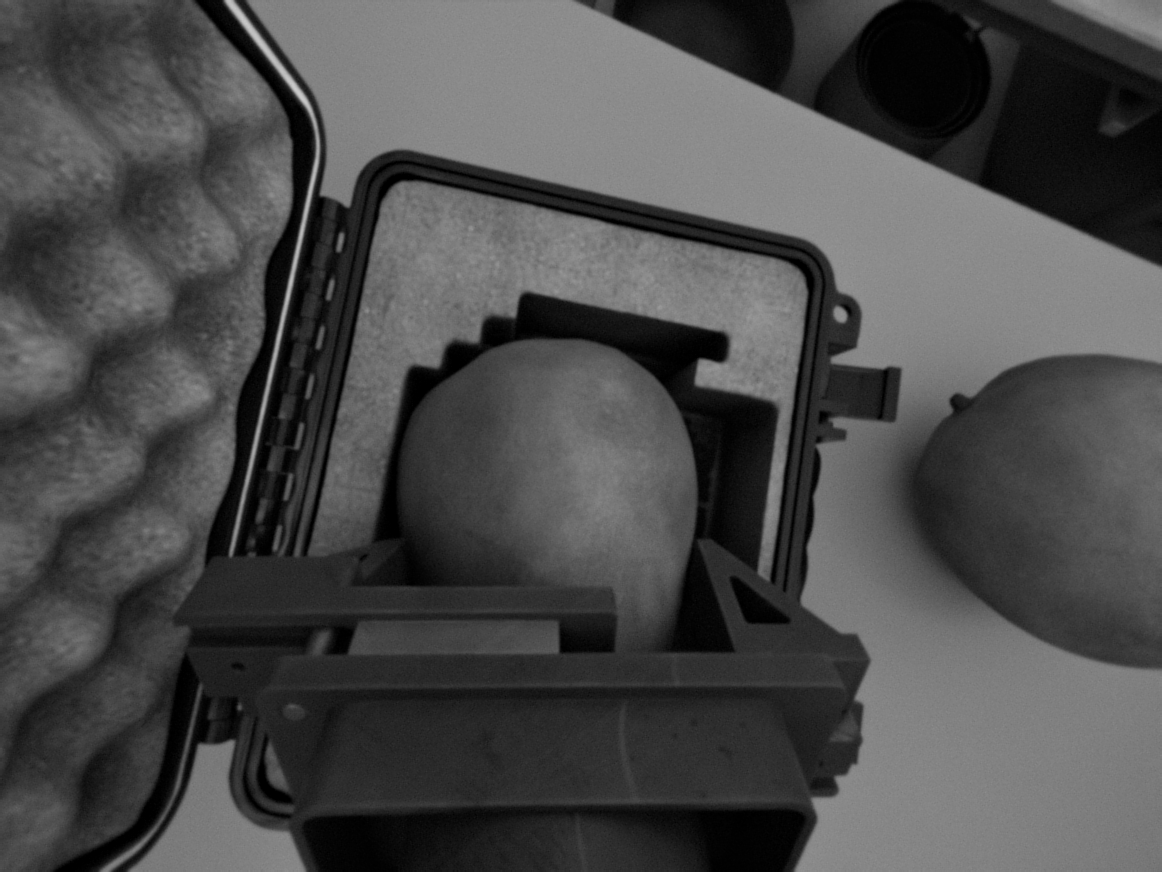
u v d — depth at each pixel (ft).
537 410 0.525
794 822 0.338
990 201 0.968
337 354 0.618
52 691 0.432
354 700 0.353
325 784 0.314
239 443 0.561
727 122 0.925
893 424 0.919
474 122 0.877
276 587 0.410
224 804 0.768
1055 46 1.538
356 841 0.407
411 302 0.639
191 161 0.457
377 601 0.402
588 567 0.514
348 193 0.847
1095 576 0.671
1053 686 0.916
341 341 0.620
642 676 0.359
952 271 0.951
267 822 0.577
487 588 0.415
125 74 0.415
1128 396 0.651
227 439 0.547
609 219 0.670
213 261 0.498
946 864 0.875
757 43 2.708
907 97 2.751
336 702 0.354
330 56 0.859
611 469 0.513
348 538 0.613
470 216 0.655
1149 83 1.549
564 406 0.523
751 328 0.683
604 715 0.351
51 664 0.415
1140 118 1.713
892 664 0.888
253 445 0.566
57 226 0.384
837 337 0.686
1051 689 0.915
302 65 0.853
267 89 0.522
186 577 0.528
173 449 0.517
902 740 0.881
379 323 0.633
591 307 0.668
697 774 0.323
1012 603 0.756
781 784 0.320
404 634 0.390
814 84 2.741
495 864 0.298
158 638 0.517
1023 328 0.958
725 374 0.676
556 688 0.353
